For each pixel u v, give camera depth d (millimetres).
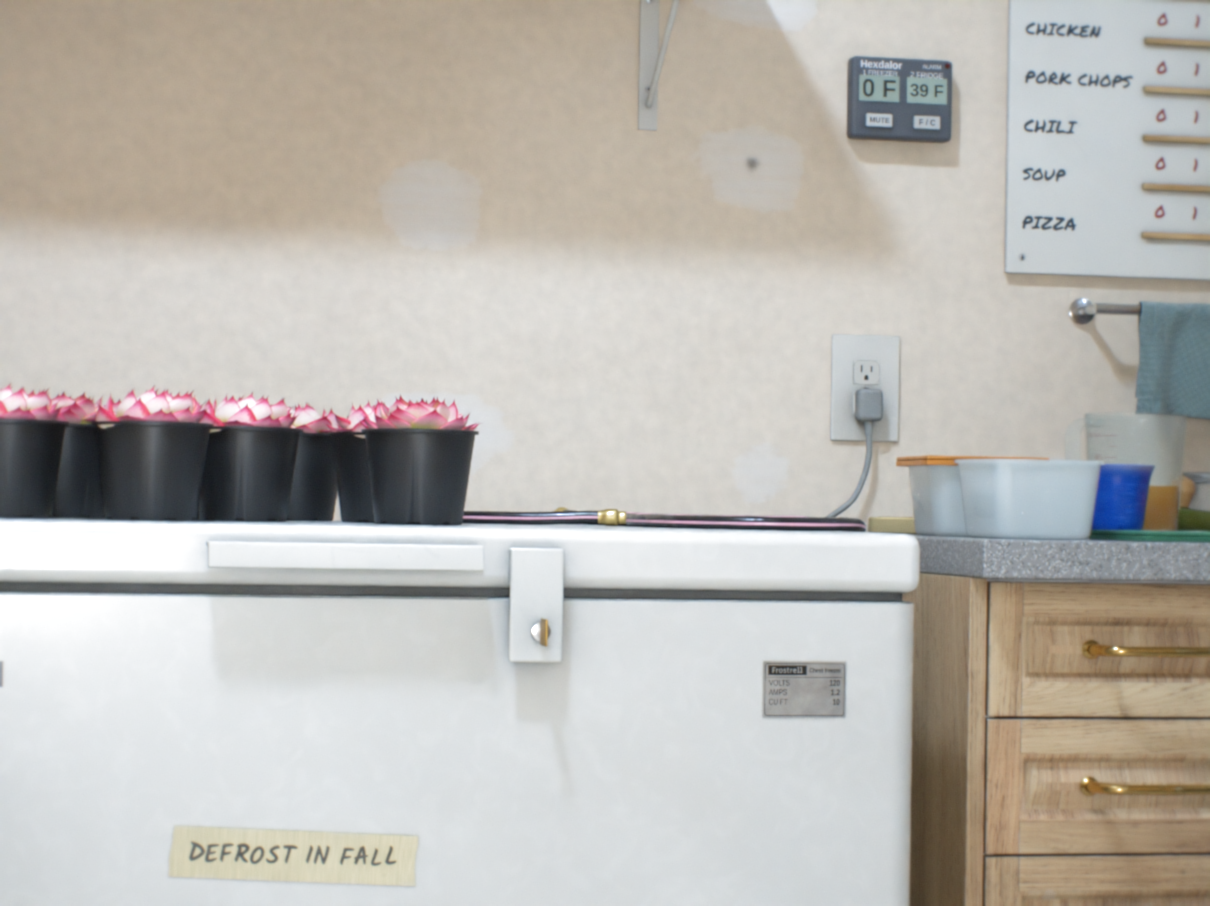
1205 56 3647
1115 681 3000
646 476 3501
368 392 3431
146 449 2761
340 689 2717
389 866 2724
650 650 2781
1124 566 2961
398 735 2728
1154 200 3630
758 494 3530
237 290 3400
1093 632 3003
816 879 2813
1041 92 3601
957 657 3002
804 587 2814
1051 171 3602
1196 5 3646
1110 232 3617
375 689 2724
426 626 2735
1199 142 3638
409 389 3441
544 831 2756
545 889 2756
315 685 2712
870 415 3529
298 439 2930
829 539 2818
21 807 2654
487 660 2747
